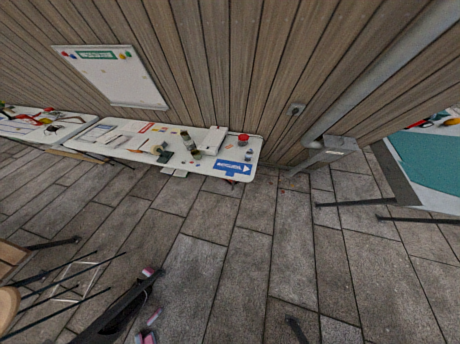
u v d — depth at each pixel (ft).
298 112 2.436
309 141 2.753
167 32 1.789
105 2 1.639
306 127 2.859
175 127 3.797
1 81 3.940
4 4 1.925
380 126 2.423
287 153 4.078
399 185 2.180
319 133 2.468
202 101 2.838
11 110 4.756
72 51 2.374
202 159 2.963
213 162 2.892
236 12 1.461
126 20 1.773
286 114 2.544
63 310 2.420
